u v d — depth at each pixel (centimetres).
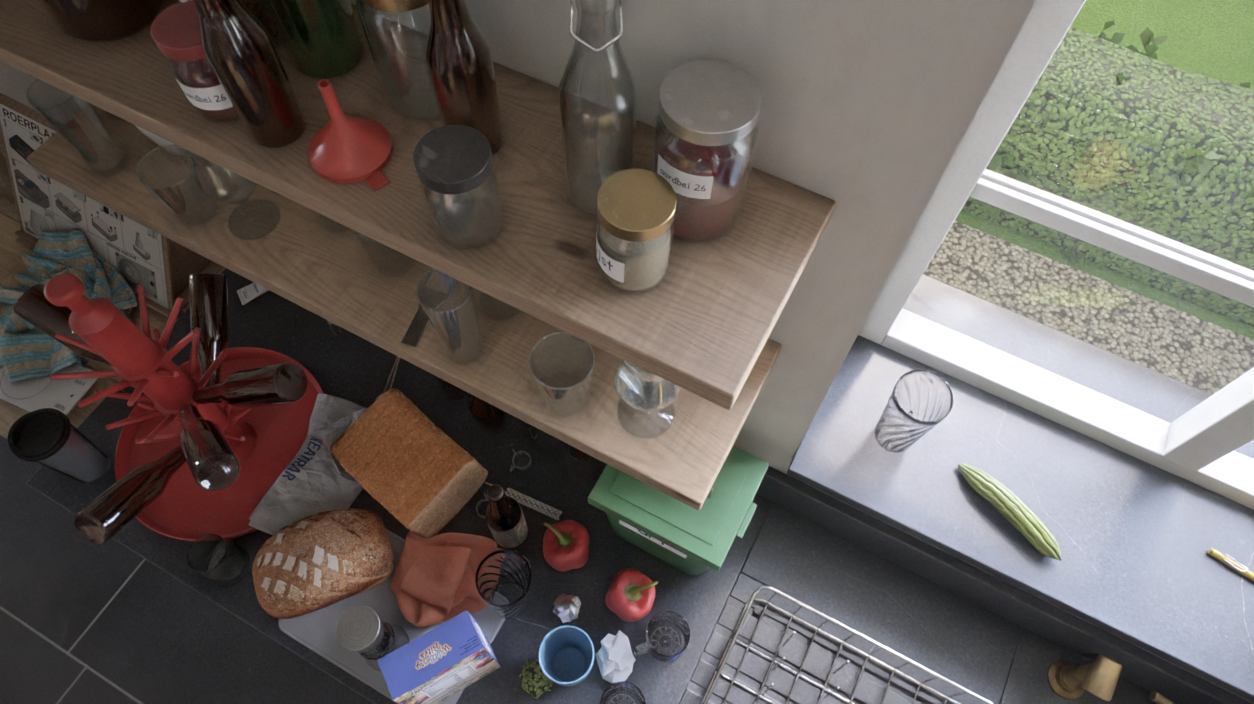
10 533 236.6
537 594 141.3
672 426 103.5
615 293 77.5
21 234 181.6
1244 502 130.2
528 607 140.2
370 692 133.5
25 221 180.6
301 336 165.0
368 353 163.3
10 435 135.6
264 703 216.0
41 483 149.7
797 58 71.7
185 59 79.1
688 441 102.6
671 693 134.0
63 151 123.8
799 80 73.5
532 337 109.4
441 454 136.5
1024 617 136.1
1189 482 132.3
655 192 70.5
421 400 158.5
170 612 226.7
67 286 105.9
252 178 86.3
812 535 146.8
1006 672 136.2
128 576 231.2
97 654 221.2
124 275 174.5
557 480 151.2
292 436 154.1
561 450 154.0
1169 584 124.4
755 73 75.3
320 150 82.7
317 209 84.4
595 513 148.3
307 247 115.9
